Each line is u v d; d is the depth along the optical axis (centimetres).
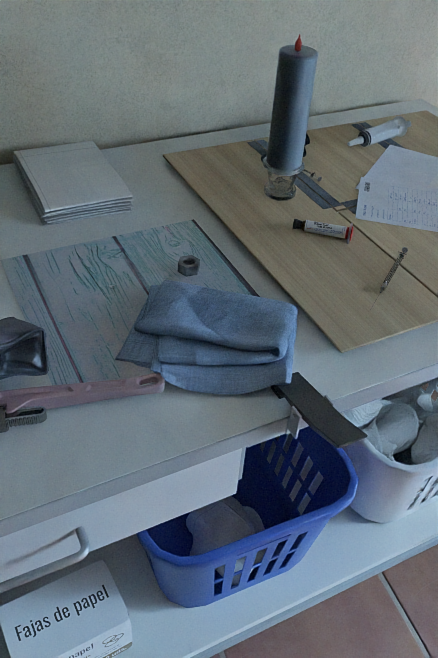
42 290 90.0
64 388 74.0
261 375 77.5
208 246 100.8
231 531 129.7
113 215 106.3
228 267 96.8
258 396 77.1
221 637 120.3
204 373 78.4
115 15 113.5
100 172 110.9
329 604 146.9
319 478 148.8
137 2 113.9
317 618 144.3
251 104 137.4
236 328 83.5
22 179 113.0
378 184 116.8
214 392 76.8
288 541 116.7
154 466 68.8
